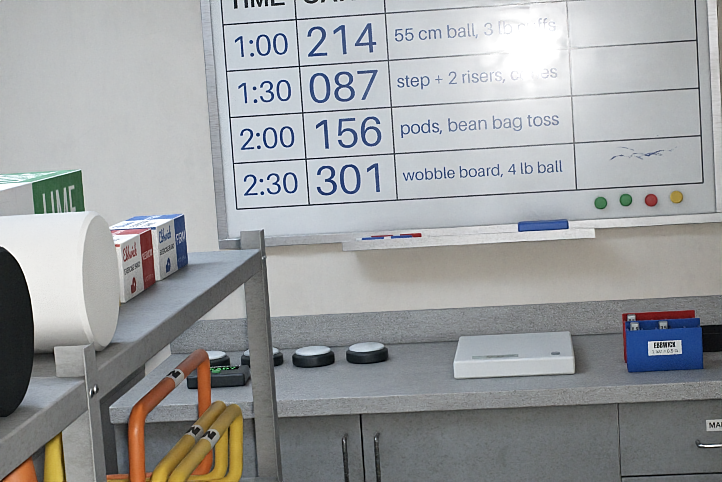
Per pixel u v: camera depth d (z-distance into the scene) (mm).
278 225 3727
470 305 3727
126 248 1982
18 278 1361
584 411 3145
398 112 3664
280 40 3672
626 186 3628
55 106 3776
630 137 3613
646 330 3210
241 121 3706
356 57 3658
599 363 3339
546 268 3697
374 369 3441
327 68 3669
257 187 3722
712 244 3648
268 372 2493
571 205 3647
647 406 3130
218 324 3776
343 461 3173
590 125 3619
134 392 3361
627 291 3683
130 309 1903
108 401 3491
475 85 3637
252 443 3227
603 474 3156
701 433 3125
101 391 1526
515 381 3214
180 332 1877
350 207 3703
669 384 3097
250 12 3672
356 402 3170
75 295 1550
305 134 3694
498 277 3712
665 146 3607
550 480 3169
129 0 3725
